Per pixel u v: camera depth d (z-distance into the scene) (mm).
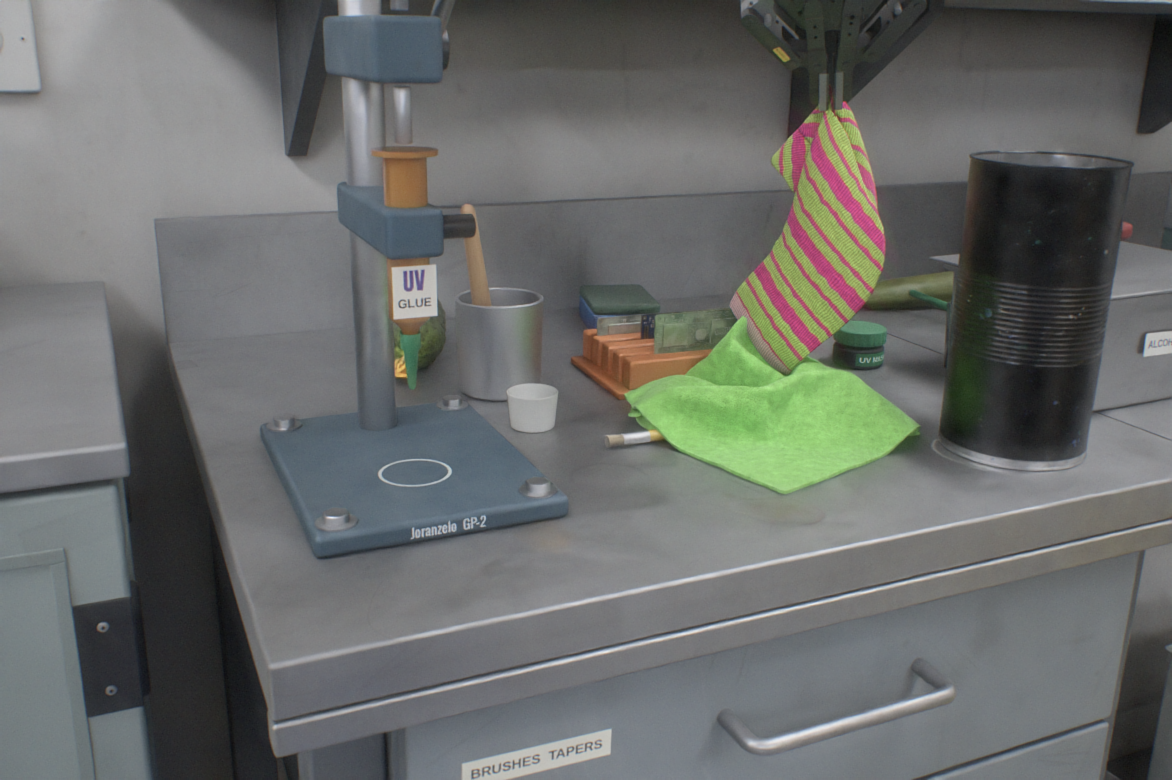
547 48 1114
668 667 607
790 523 655
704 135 1215
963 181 1355
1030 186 694
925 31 1300
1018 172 696
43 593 598
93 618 611
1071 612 740
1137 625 1792
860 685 674
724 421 775
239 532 629
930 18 1044
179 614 1115
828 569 626
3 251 960
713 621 601
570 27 1118
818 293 838
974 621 702
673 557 610
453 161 1105
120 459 594
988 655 717
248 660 1058
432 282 640
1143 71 1463
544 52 1114
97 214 983
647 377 876
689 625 594
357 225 679
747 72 1216
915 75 1311
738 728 616
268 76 1011
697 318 898
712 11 1179
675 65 1178
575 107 1144
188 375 911
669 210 1183
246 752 1084
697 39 1180
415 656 528
